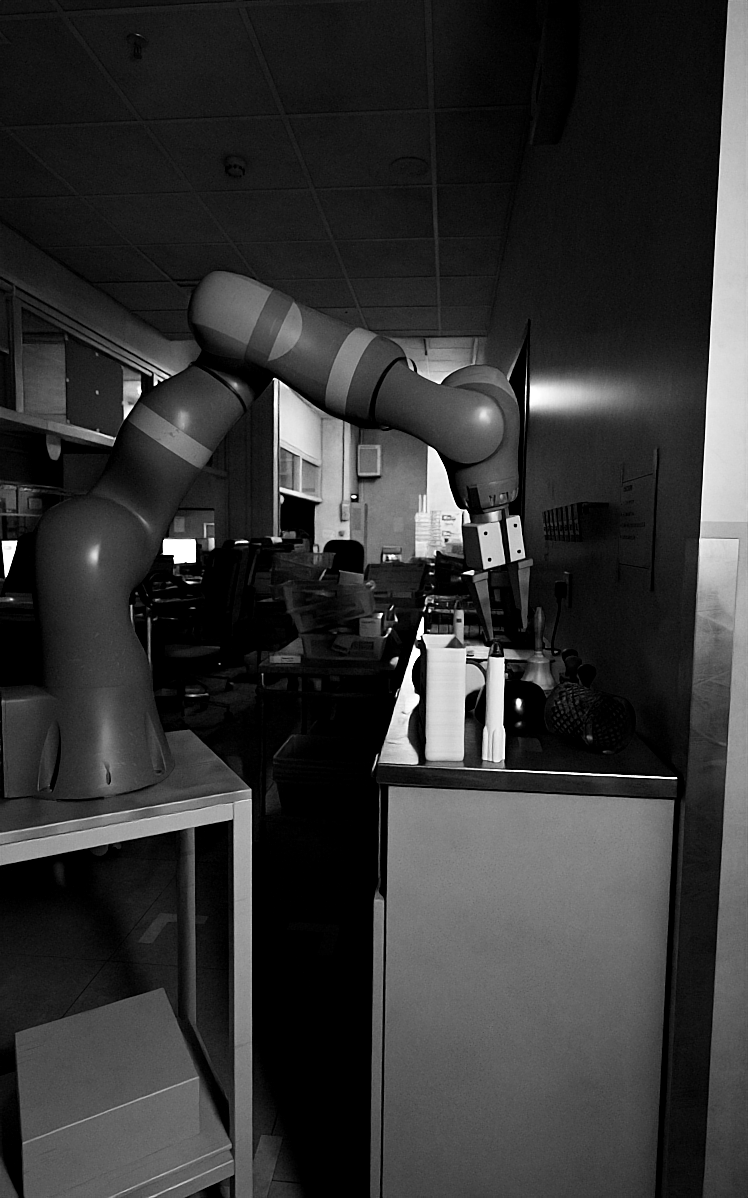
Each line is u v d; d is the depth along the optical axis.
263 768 2.341
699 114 0.872
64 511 1.022
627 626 1.161
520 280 3.142
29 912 2.188
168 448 1.036
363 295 4.974
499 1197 0.955
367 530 15.009
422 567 3.373
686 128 0.920
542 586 2.197
